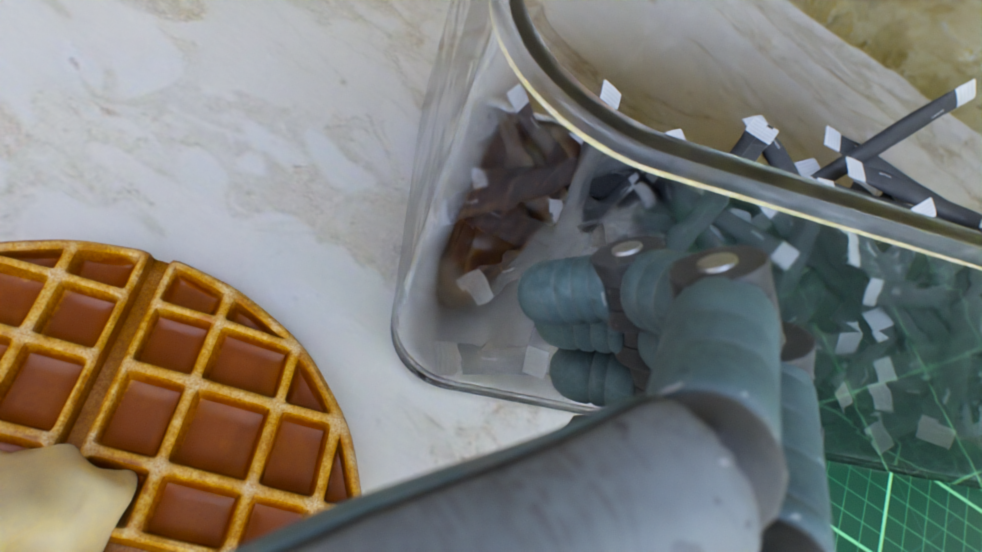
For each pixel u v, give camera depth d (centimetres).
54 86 26.2
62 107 25.9
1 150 24.5
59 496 17.6
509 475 6.1
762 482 6.5
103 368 21.4
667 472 6.0
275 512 21.1
